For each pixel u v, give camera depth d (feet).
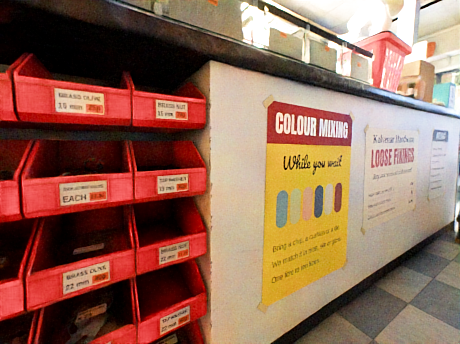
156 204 2.111
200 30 1.300
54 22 0.983
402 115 3.101
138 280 1.924
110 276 1.159
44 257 1.222
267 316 1.806
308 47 13.863
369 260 2.778
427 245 4.193
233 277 1.588
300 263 2.006
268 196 1.733
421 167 3.633
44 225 1.232
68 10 0.921
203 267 1.589
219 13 1.375
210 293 1.492
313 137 2.010
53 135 1.663
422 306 2.625
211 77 1.401
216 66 1.417
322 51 1.973
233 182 1.541
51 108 0.994
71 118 1.046
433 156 3.919
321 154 2.092
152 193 1.264
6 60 1.435
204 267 1.572
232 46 1.362
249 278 1.674
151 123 1.256
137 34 1.084
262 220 1.715
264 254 1.744
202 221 1.517
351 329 2.281
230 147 1.511
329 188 2.198
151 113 1.236
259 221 1.698
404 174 3.253
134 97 1.182
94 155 1.774
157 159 2.057
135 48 1.231
